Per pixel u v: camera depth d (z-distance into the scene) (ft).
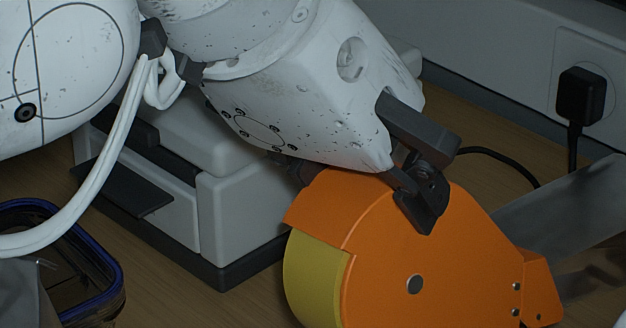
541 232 3.048
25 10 1.319
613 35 3.210
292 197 3.135
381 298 2.171
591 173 3.190
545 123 3.822
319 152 1.997
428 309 2.246
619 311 3.063
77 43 1.367
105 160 1.625
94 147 3.272
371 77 1.863
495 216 3.142
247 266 3.110
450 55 3.678
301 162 2.217
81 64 1.382
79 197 1.593
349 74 1.858
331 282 2.137
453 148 1.918
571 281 3.053
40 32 1.335
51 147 3.730
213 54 1.746
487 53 3.559
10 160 3.669
